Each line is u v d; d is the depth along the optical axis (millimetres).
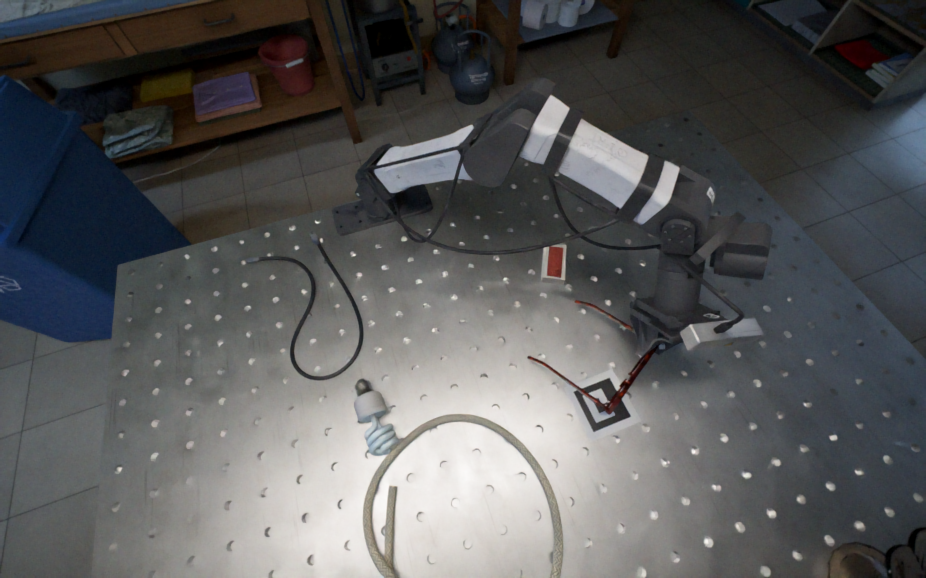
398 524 552
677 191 472
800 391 629
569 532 544
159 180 2058
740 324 482
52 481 1384
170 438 612
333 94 1991
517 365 657
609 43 2440
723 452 588
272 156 2127
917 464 576
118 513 565
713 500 559
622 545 535
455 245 775
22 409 1505
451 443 601
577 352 666
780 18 2501
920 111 2204
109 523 559
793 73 2383
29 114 1124
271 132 2218
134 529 555
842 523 543
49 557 1277
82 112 1916
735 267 489
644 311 592
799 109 2230
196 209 1961
